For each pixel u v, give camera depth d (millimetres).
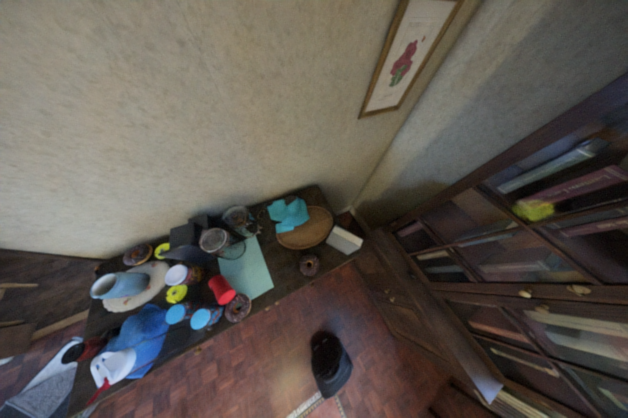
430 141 792
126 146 388
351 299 1418
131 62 287
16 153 315
